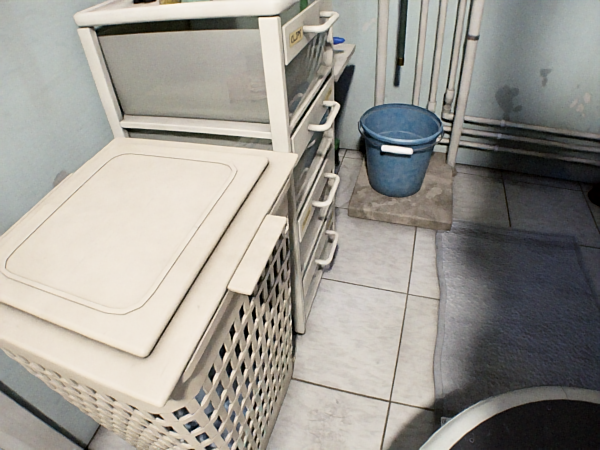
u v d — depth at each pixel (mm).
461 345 858
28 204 554
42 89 543
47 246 404
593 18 975
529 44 1075
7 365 546
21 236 421
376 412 770
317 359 878
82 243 404
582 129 1179
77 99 613
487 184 1320
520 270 1009
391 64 1270
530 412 496
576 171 1279
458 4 1074
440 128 1098
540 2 994
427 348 873
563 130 1182
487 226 1150
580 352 805
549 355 810
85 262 382
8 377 550
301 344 912
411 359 856
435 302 969
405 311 960
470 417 505
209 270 379
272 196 461
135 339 309
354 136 1502
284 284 603
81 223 431
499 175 1355
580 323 862
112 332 315
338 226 1212
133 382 291
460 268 1035
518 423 487
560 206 1204
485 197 1267
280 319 621
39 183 569
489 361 819
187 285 355
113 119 655
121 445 741
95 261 382
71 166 628
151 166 511
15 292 355
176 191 463
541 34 1046
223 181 471
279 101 536
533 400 509
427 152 1120
